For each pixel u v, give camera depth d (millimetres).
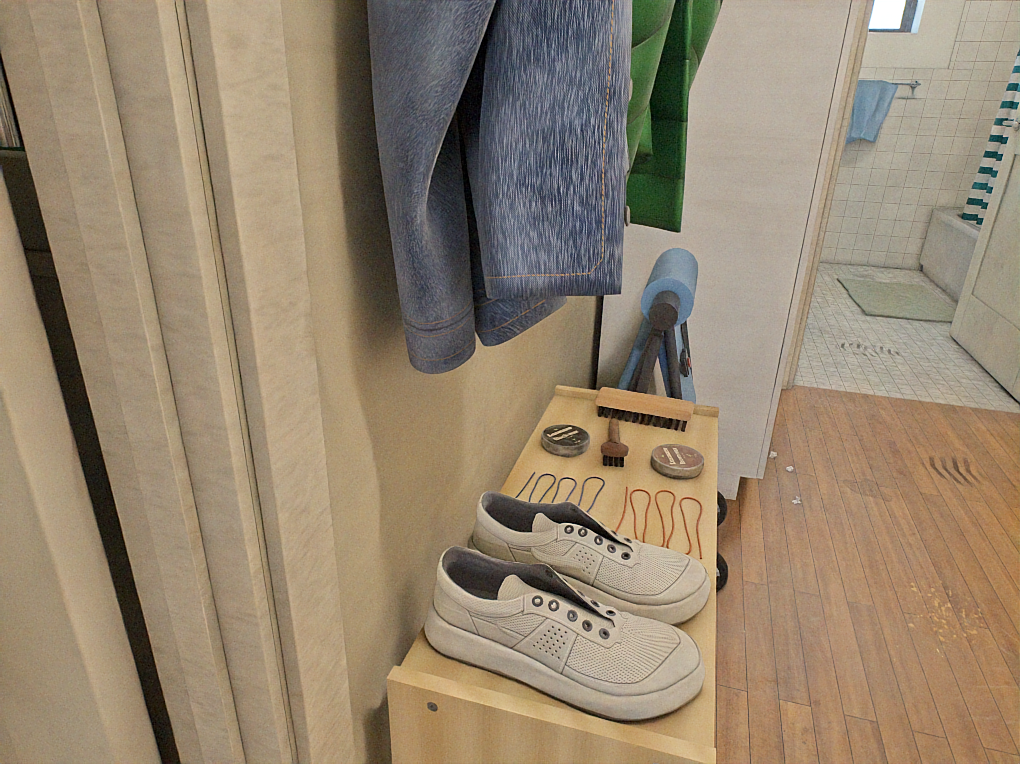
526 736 578
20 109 342
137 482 426
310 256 445
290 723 504
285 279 398
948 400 2558
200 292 355
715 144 1548
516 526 767
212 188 349
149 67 313
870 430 2305
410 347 534
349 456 538
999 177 2948
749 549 1675
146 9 303
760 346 1695
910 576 1596
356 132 481
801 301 2470
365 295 527
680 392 1310
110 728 475
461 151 537
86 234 347
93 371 399
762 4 1420
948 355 3021
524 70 424
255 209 363
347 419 526
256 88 351
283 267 395
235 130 340
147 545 447
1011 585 1576
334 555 506
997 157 3789
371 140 503
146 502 414
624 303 1751
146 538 444
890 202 4461
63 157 333
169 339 373
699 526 847
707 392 1781
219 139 336
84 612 439
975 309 3014
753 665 1331
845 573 1599
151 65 313
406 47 413
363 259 516
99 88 315
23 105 341
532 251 460
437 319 501
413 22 404
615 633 600
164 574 436
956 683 1303
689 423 1115
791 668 1327
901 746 1172
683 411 1072
